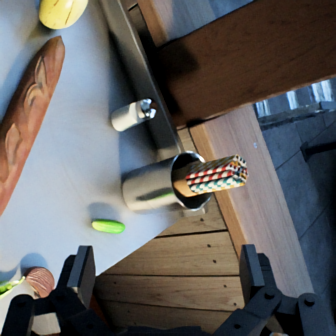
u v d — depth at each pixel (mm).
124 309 1102
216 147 690
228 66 616
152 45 709
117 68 707
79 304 182
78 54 656
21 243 540
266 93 591
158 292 966
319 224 2949
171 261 889
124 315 1115
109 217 646
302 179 2871
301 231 2755
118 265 1033
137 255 962
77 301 183
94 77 671
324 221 3012
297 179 2822
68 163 613
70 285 195
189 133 730
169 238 865
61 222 588
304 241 2761
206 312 878
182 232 835
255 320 164
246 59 591
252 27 564
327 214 3065
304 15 507
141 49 684
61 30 640
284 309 182
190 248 835
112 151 672
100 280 1125
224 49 609
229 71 618
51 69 578
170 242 868
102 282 1122
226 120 722
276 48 553
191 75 667
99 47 688
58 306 180
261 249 729
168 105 722
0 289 498
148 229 694
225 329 161
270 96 590
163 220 720
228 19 584
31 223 556
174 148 709
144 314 1045
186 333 167
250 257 212
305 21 509
